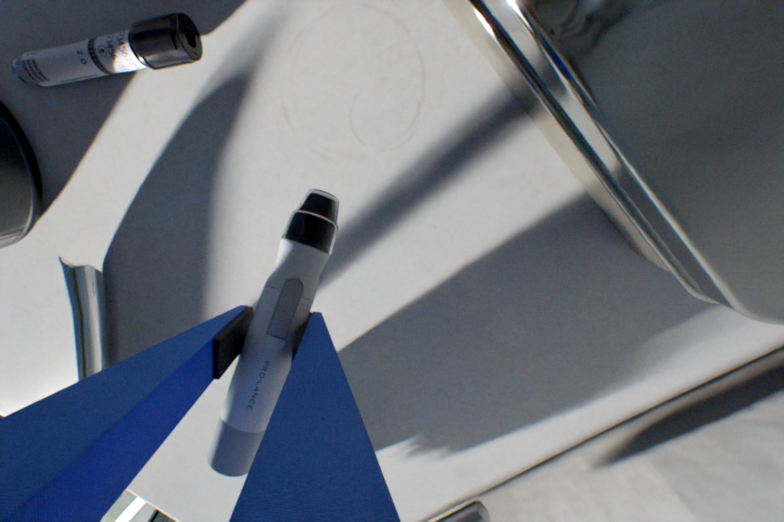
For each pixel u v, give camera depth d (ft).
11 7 0.477
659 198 0.280
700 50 0.240
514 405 0.581
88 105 0.511
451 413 0.612
